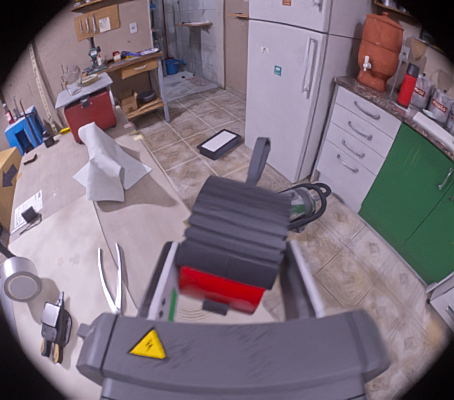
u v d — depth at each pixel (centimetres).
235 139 197.8
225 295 10.9
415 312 101.2
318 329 6.0
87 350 5.1
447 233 84.9
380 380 77.3
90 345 5.2
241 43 221.6
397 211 114.8
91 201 57.3
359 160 126.4
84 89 67.9
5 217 110.9
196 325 6.3
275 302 116.3
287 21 95.8
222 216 11.1
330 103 128.7
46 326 30.8
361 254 133.4
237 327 6.3
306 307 8.0
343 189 148.9
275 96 138.6
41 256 44.6
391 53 80.6
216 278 10.8
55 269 42.8
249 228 11.0
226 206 11.4
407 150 93.7
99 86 67.1
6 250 36.2
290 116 137.0
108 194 54.5
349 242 139.9
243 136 215.7
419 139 84.3
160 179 63.1
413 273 119.8
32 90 140.1
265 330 6.2
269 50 119.8
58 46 130.7
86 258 45.8
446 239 86.3
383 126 100.8
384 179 115.3
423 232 101.0
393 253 131.9
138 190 60.4
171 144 208.3
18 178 66.2
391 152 103.6
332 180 154.5
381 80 97.5
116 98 196.9
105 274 43.6
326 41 91.3
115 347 5.3
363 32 85.2
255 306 10.9
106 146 62.5
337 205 160.7
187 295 11.7
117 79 200.2
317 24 83.3
